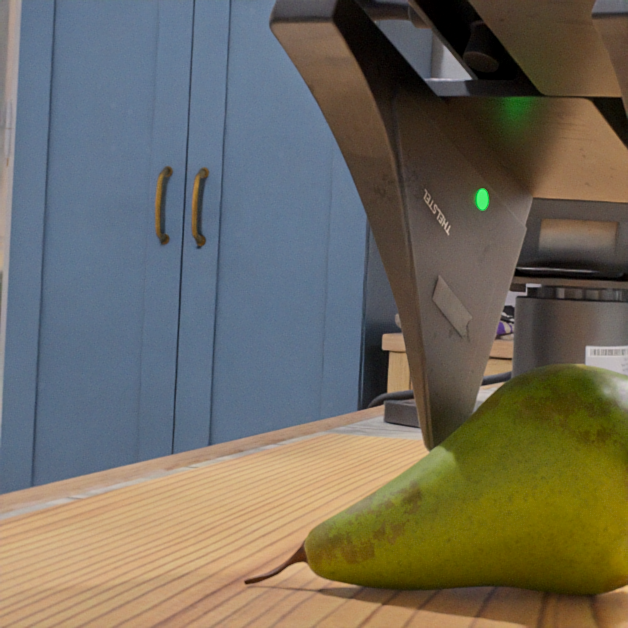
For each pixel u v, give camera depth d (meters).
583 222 0.922
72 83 3.503
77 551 0.478
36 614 0.392
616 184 0.466
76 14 3.502
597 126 0.441
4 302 4.033
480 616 0.415
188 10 3.432
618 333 0.950
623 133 0.444
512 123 0.455
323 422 0.913
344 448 0.782
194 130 3.427
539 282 0.954
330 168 3.363
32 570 0.446
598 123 0.439
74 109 3.502
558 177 0.474
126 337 3.468
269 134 3.395
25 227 3.518
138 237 3.464
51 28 3.507
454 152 0.455
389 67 0.433
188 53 3.432
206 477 0.654
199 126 3.424
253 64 3.405
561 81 0.427
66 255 3.503
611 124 0.439
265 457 0.731
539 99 0.439
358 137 0.438
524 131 0.457
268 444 0.800
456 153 0.456
